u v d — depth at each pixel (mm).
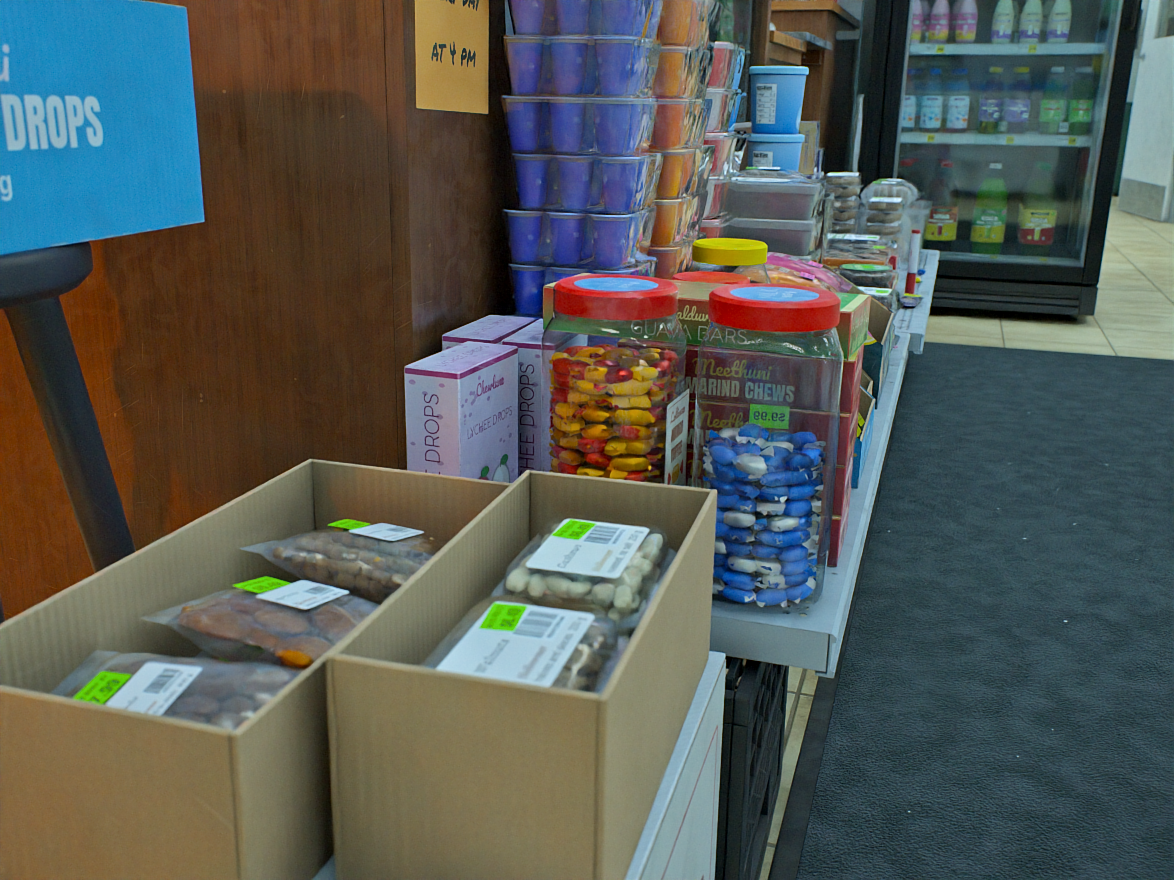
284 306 1048
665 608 611
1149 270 5072
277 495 815
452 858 538
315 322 1042
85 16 715
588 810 511
